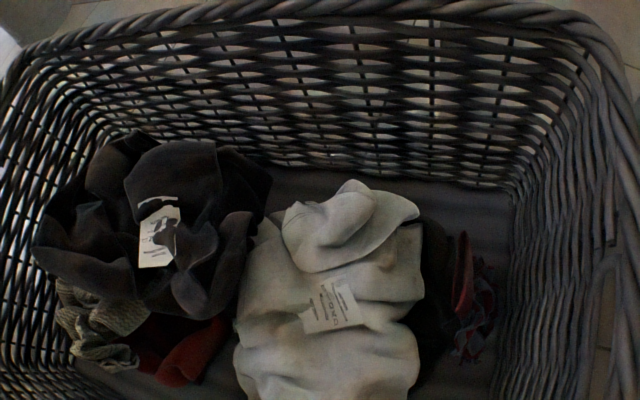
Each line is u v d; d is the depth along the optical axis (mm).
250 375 280
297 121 382
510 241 375
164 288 269
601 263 168
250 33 282
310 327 279
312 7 237
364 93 319
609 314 325
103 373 430
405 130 357
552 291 244
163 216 286
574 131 239
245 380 338
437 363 354
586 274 189
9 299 355
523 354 270
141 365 342
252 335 295
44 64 370
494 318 333
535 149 312
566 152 259
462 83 277
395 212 272
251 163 323
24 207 381
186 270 257
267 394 271
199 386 398
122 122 474
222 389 392
